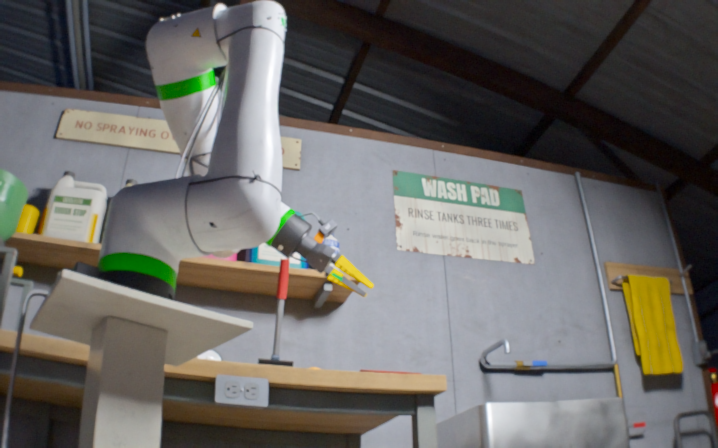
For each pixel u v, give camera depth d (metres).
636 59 3.373
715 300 4.935
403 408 1.265
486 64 3.563
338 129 2.430
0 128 1.994
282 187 2.219
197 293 1.920
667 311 2.328
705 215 4.370
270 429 1.706
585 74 3.493
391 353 2.004
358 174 2.346
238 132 0.948
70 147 2.047
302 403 1.212
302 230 1.387
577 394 2.112
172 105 1.161
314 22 3.425
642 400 2.175
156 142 2.144
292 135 2.353
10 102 2.061
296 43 3.959
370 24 3.449
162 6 3.894
